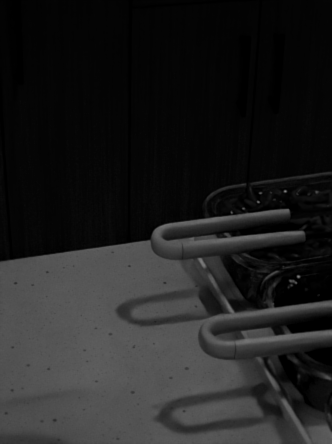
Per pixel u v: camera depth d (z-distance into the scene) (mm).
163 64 1838
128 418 559
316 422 553
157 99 1876
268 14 1844
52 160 1880
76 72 1793
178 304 657
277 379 586
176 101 1891
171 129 1923
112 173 1938
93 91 1825
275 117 1981
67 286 671
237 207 669
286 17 1859
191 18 1801
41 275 682
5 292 663
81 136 1871
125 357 607
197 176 2004
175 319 642
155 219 2031
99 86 1823
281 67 1872
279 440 545
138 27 1780
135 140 1912
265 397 577
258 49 1883
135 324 637
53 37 1739
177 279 682
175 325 637
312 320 550
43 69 1769
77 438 543
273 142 2014
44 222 1953
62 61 1772
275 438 546
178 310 651
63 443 539
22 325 632
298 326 554
